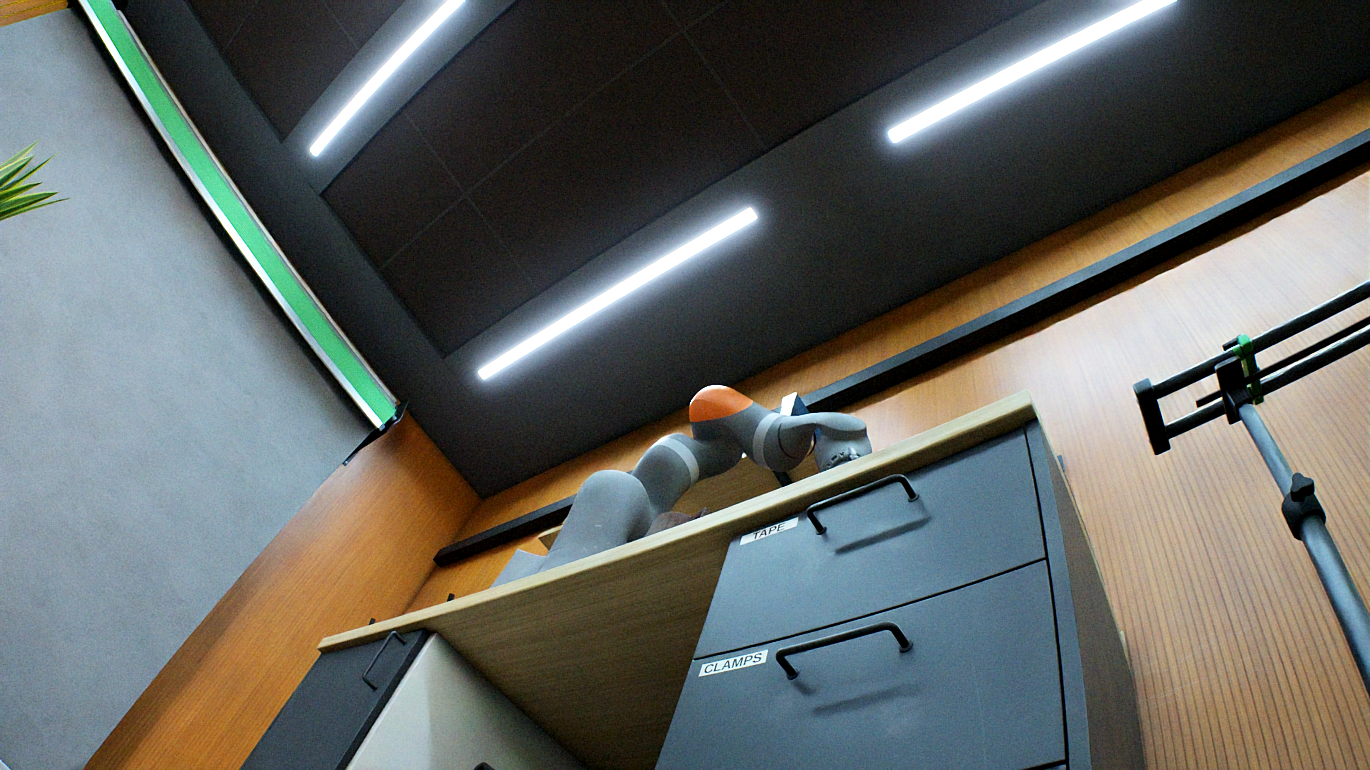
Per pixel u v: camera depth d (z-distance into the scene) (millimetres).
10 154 2103
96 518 2074
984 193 2446
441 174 3078
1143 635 1040
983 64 2206
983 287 2464
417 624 1430
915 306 2696
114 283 2415
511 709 1479
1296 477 573
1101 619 754
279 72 3008
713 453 1842
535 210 3048
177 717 2245
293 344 3089
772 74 2481
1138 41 1963
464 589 3139
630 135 2759
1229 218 1682
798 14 2335
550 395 3515
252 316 2951
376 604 3242
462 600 1368
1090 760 433
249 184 3376
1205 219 1727
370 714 1233
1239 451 1166
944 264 2636
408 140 3030
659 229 2909
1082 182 2298
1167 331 1600
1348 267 1237
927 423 2034
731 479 2045
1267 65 1806
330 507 3251
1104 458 1444
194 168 2776
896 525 822
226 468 2605
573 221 3027
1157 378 1505
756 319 2997
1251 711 781
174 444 2446
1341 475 932
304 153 3182
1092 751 447
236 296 2911
